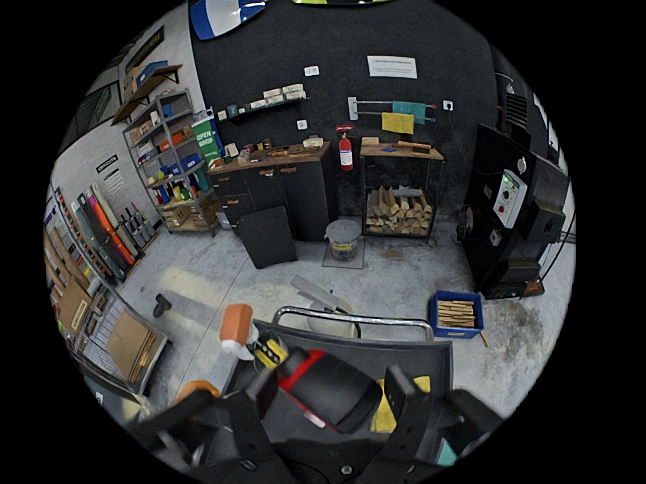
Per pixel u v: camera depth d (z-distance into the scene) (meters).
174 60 1.212
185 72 1.360
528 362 0.484
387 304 1.339
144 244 2.568
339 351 0.393
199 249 2.266
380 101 1.270
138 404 0.684
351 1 0.631
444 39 0.665
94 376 0.410
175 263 2.131
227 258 2.041
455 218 1.842
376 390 0.087
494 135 0.754
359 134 1.612
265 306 1.508
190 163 1.963
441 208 1.838
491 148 0.837
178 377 1.022
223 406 0.061
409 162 1.642
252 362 0.395
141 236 2.628
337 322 0.701
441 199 1.771
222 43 1.116
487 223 1.023
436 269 1.466
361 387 0.086
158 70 1.032
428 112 1.255
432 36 0.701
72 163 0.987
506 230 0.776
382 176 1.832
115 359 0.806
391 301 1.350
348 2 0.648
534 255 0.696
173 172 1.915
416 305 1.271
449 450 0.349
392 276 1.521
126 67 1.060
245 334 0.239
